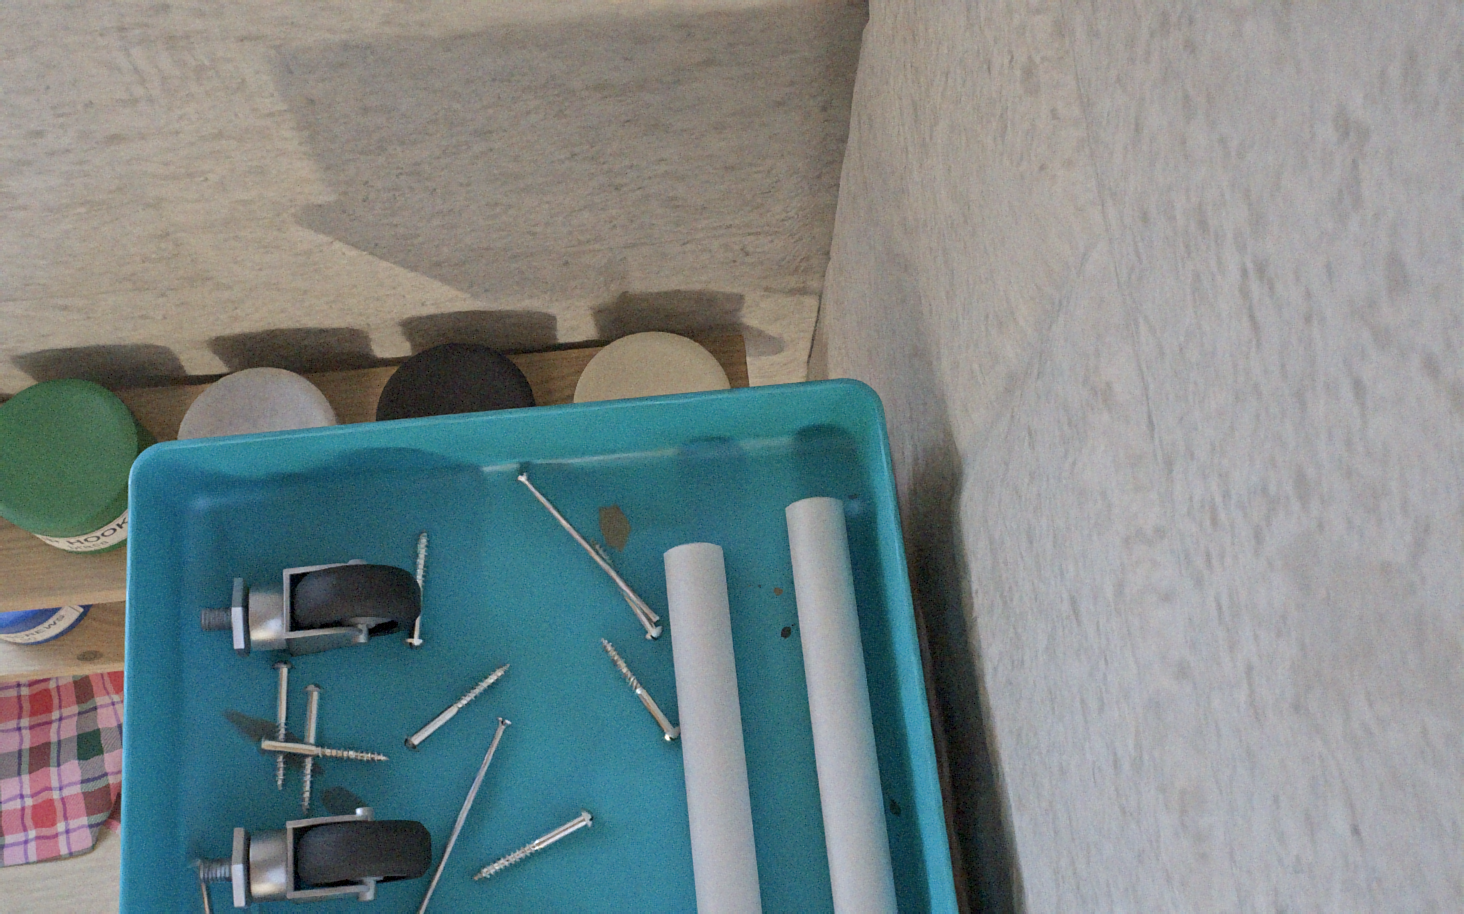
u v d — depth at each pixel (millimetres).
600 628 508
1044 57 347
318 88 599
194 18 552
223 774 493
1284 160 223
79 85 590
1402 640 201
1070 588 359
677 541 518
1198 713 291
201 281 750
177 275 739
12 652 975
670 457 526
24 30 550
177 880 477
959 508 483
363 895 459
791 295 842
